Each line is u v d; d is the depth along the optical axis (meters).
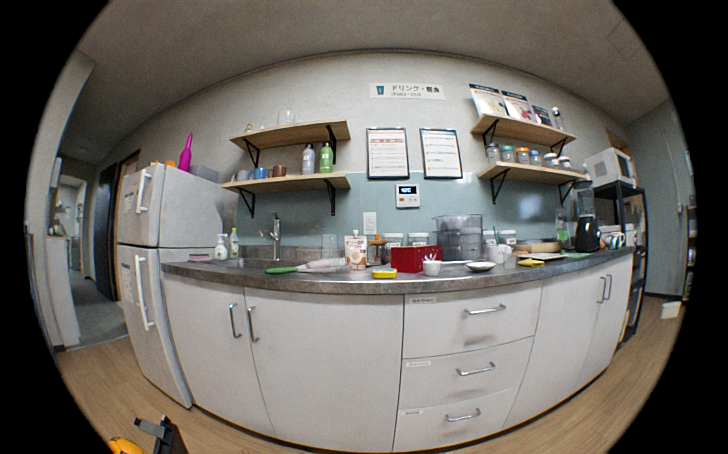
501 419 0.453
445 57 1.207
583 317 0.458
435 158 1.140
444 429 0.476
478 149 1.134
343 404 0.519
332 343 0.541
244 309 0.570
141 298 0.521
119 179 1.563
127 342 0.791
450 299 0.526
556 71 0.951
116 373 0.392
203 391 0.557
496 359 0.492
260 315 0.564
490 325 0.507
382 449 0.485
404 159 1.154
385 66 1.232
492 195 1.102
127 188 0.643
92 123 0.777
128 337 0.865
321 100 1.241
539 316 0.490
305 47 1.198
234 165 1.255
